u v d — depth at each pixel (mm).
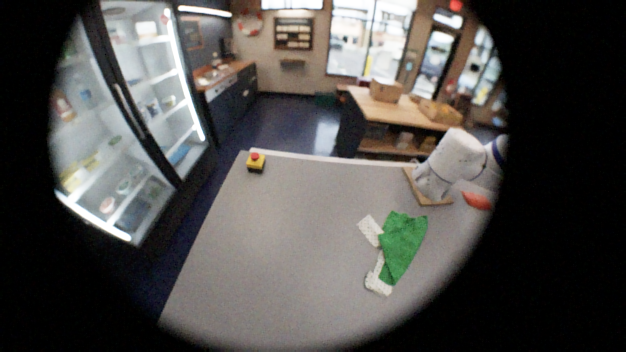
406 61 2356
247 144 2068
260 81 3401
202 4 1722
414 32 1981
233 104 2222
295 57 2811
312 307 229
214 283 272
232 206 485
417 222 343
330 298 243
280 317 213
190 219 1139
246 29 2724
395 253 293
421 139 1310
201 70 2081
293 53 2873
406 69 2448
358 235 379
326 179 581
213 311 212
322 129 2350
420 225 334
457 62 1928
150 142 773
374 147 1251
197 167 1302
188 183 1177
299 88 3318
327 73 2968
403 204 439
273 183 574
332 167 633
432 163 419
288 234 405
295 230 415
